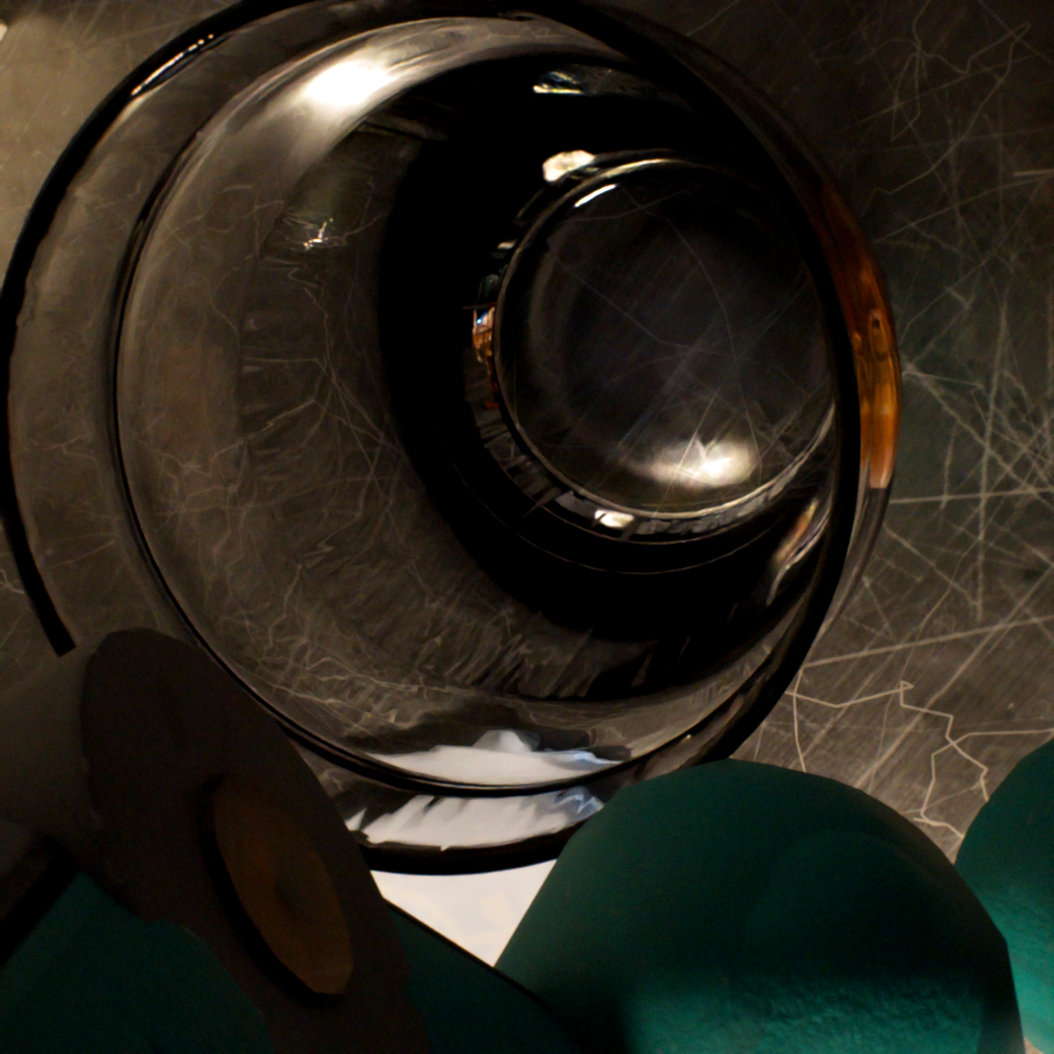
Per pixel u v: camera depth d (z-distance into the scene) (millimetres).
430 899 361
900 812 350
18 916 61
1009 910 141
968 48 331
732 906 99
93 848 66
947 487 341
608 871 103
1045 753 145
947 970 99
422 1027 81
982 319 336
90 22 365
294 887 76
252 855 74
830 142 338
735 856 100
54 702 70
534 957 105
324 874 79
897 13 332
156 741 73
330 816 84
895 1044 96
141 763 71
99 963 61
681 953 98
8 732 70
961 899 104
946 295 337
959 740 346
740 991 97
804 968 97
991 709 344
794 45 337
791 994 96
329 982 74
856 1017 96
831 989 96
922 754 348
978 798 347
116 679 72
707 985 97
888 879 100
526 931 107
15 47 369
